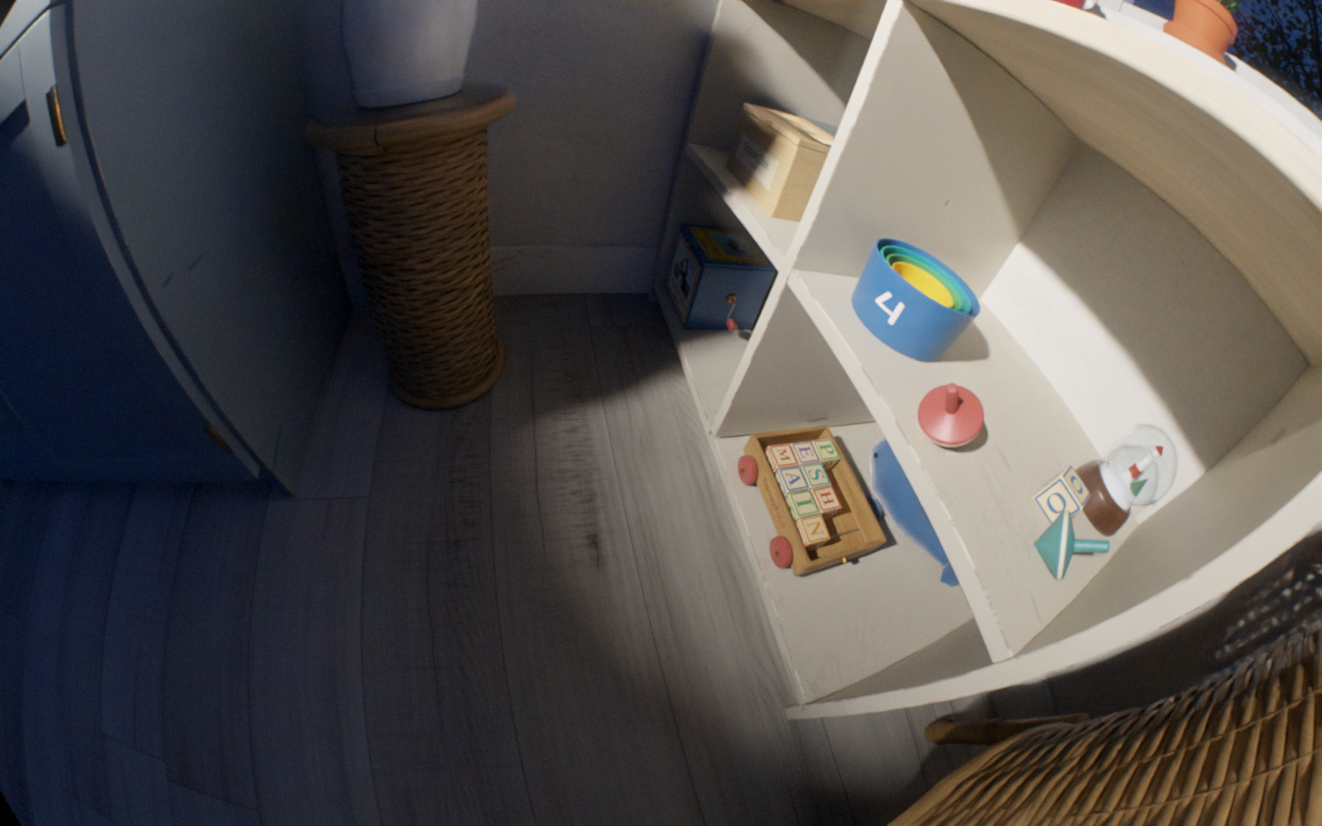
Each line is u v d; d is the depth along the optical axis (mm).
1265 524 53
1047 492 257
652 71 548
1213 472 183
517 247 736
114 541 266
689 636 482
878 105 270
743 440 620
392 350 524
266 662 309
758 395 554
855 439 671
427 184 362
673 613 497
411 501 507
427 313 480
